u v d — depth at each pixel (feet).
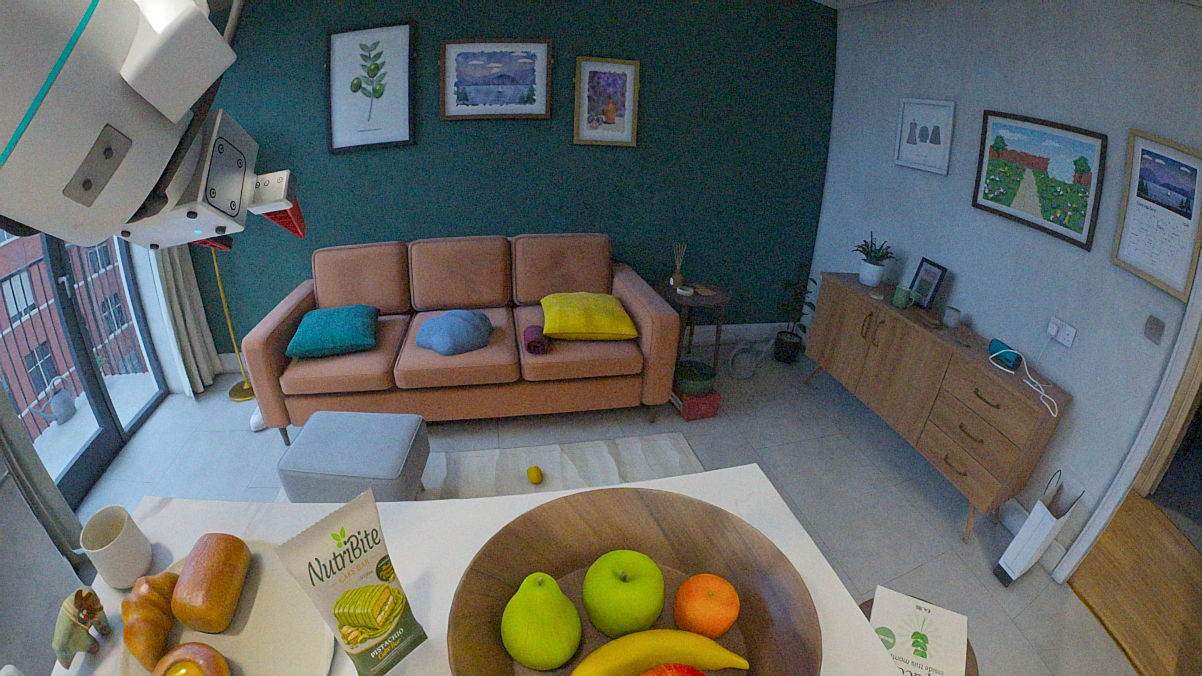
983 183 4.930
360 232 7.678
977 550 4.441
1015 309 4.712
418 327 6.999
